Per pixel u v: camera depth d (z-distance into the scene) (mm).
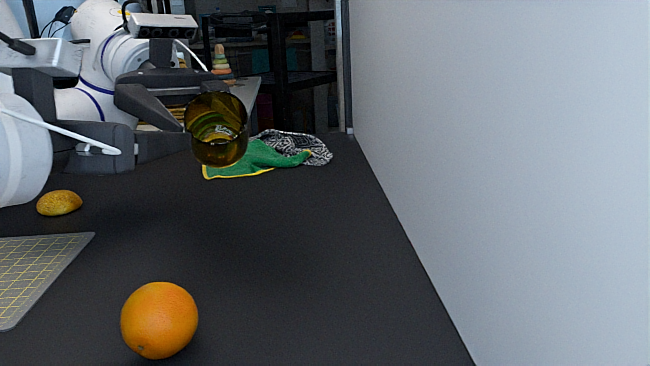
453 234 608
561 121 347
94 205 1092
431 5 642
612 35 288
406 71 804
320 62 4382
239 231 926
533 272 403
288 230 920
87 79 906
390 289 713
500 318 478
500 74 443
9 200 468
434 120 660
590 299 326
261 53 4358
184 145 625
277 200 1067
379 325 635
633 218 279
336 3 2571
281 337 621
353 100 1542
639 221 274
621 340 297
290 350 597
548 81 361
